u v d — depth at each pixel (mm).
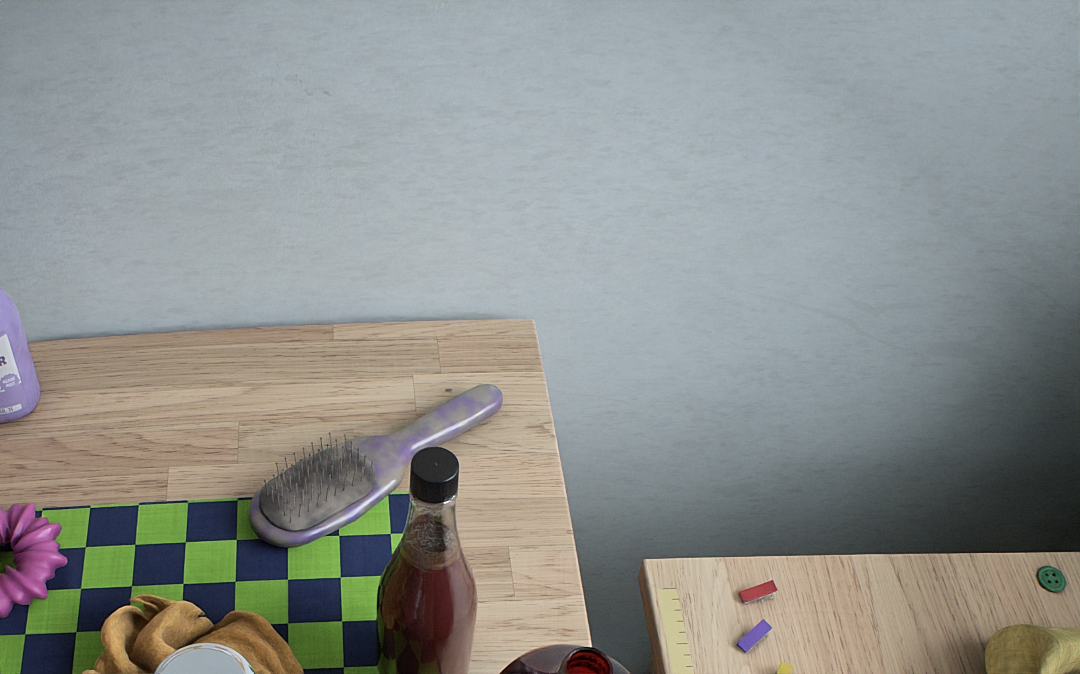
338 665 844
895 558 933
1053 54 795
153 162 898
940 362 1091
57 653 854
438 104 862
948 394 1128
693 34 806
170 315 1036
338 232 966
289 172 913
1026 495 1263
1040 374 1099
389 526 906
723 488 1254
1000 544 1341
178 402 980
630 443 1193
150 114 860
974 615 903
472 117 872
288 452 948
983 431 1174
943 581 921
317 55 823
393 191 931
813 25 794
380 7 791
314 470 906
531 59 828
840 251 979
